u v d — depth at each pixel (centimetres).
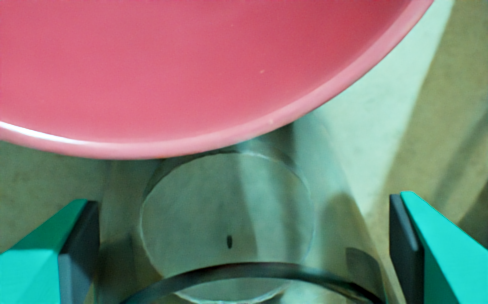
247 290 24.3
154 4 16.8
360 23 13.4
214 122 13.5
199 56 15.1
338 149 25.1
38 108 13.6
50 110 13.7
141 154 13.4
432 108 24.7
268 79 13.9
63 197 25.3
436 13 23.5
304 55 13.9
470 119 24.9
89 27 15.9
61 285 17.5
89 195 25.3
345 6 14.0
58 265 17.4
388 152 25.2
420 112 24.7
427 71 24.2
